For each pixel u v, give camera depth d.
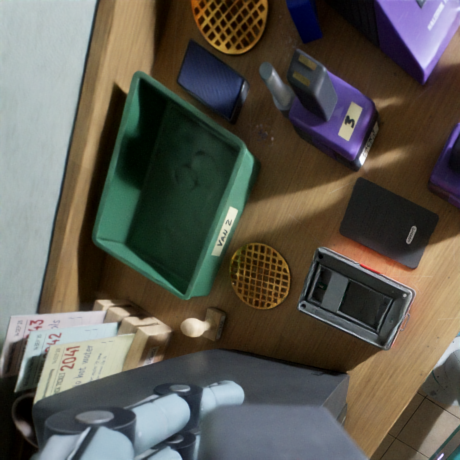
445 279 0.430
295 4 0.315
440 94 0.366
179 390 0.090
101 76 0.344
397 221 0.410
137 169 0.405
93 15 0.327
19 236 0.376
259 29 0.358
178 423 0.084
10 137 0.322
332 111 0.340
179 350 0.503
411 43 0.320
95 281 0.473
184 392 0.090
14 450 0.525
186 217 0.433
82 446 0.053
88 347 0.391
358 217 0.413
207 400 0.096
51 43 0.311
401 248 0.420
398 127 0.380
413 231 0.412
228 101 0.378
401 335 0.460
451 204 0.401
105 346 0.415
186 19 0.367
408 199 0.404
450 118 0.372
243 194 0.406
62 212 0.392
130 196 0.418
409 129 0.380
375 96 0.373
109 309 0.439
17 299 0.411
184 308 0.480
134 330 0.448
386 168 0.395
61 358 0.367
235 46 0.366
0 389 0.457
